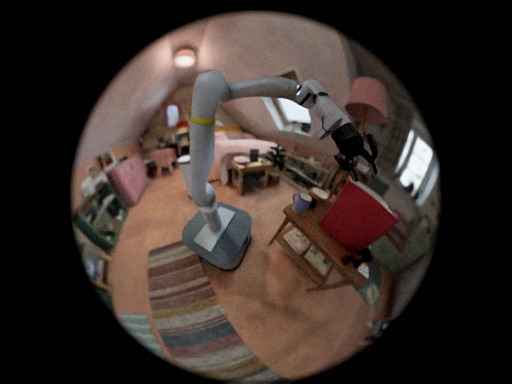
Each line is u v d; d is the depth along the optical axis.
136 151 1.118
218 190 1.406
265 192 1.489
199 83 0.094
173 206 1.009
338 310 0.246
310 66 0.240
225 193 1.365
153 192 1.156
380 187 0.558
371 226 0.181
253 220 1.035
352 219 0.253
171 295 0.294
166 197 1.118
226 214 0.674
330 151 1.094
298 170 1.644
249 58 0.357
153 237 0.603
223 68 0.576
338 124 0.126
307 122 1.138
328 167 1.311
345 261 0.230
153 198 1.042
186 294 0.351
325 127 0.148
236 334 0.199
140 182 1.003
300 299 0.414
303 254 0.587
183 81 0.806
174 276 0.422
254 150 1.181
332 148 1.010
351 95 0.186
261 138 2.492
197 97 0.120
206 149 0.232
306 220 0.438
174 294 0.311
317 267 0.488
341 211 0.293
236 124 2.541
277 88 0.142
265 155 1.633
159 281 0.330
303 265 0.517
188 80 0.845
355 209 0.237
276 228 0.975
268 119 1.514
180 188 1.345
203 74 0.080
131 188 0.733
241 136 2.057
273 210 1.191
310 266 0.505
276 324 0.272
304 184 1.680
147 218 0.742
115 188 0.437
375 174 0.105
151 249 0.502
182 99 1.288
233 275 0.564
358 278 0.165
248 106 1.424
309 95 0.148
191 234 0.504
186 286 0.399
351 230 0.260
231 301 0.400
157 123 1.271
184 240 0.458
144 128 1.042
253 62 0.409
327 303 0.334
